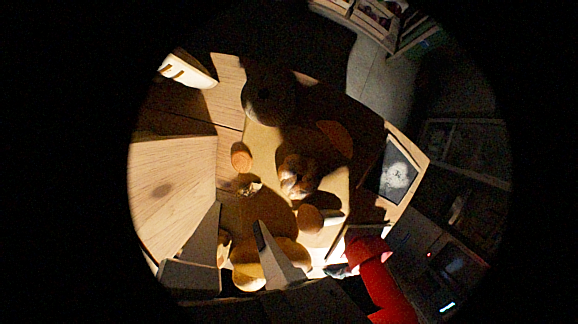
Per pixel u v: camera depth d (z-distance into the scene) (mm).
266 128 178
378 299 166
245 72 131
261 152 191
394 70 838
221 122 153
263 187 215
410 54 716
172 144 72
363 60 765
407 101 999
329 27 587
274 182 217
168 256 67
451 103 714
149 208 50
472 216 662
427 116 1126
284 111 121
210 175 165
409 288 671
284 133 188
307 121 189
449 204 805
